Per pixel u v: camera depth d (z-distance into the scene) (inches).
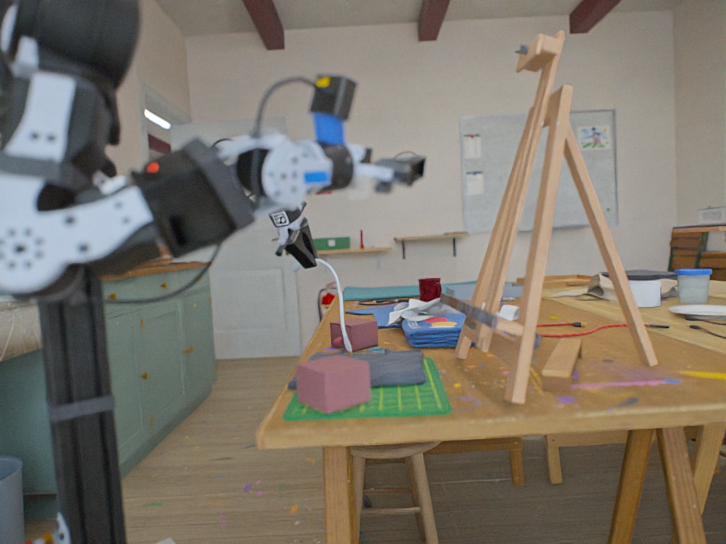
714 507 64.97
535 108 29.80
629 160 173.92
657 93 172.39
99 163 17.48
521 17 170.78
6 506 55.45
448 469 80.67
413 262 176.38
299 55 171.74
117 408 80.44
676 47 169.74
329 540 33.24
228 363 166.35
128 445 82.86
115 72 17.21
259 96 172.68
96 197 15.45
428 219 175.39
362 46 171.52
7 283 14.04
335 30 171.17
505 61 171.77
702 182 160.76
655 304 53.53
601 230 29.79
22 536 58.40
